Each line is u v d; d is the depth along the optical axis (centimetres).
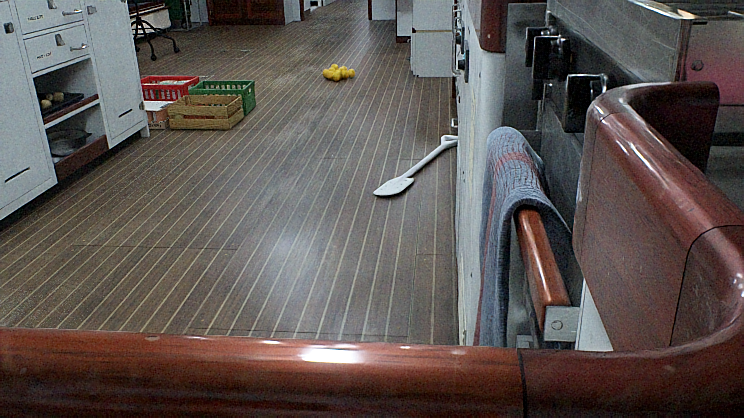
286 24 810.1
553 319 46.8
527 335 107.4
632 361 12.5
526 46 77.3
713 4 53.7
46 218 260.9
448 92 447.6
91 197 281.0
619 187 25.7
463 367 12.5
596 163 29.6
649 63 41.3
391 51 607.7
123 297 201.8
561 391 11.9
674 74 36.9
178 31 772.0
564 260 68.3
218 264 220.6
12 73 248.2
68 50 285.0
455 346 13.2
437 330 181.0
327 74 492.5
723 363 12.4
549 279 49.8
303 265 218.5
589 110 31.9
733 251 16.8
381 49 619.5
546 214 66.3
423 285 204.2
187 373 12.7
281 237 239.2
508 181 68.8
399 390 12.2
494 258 72.7
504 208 64.1
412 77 496.7
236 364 12.8
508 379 12.2
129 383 12.6
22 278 214.8
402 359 12.8
